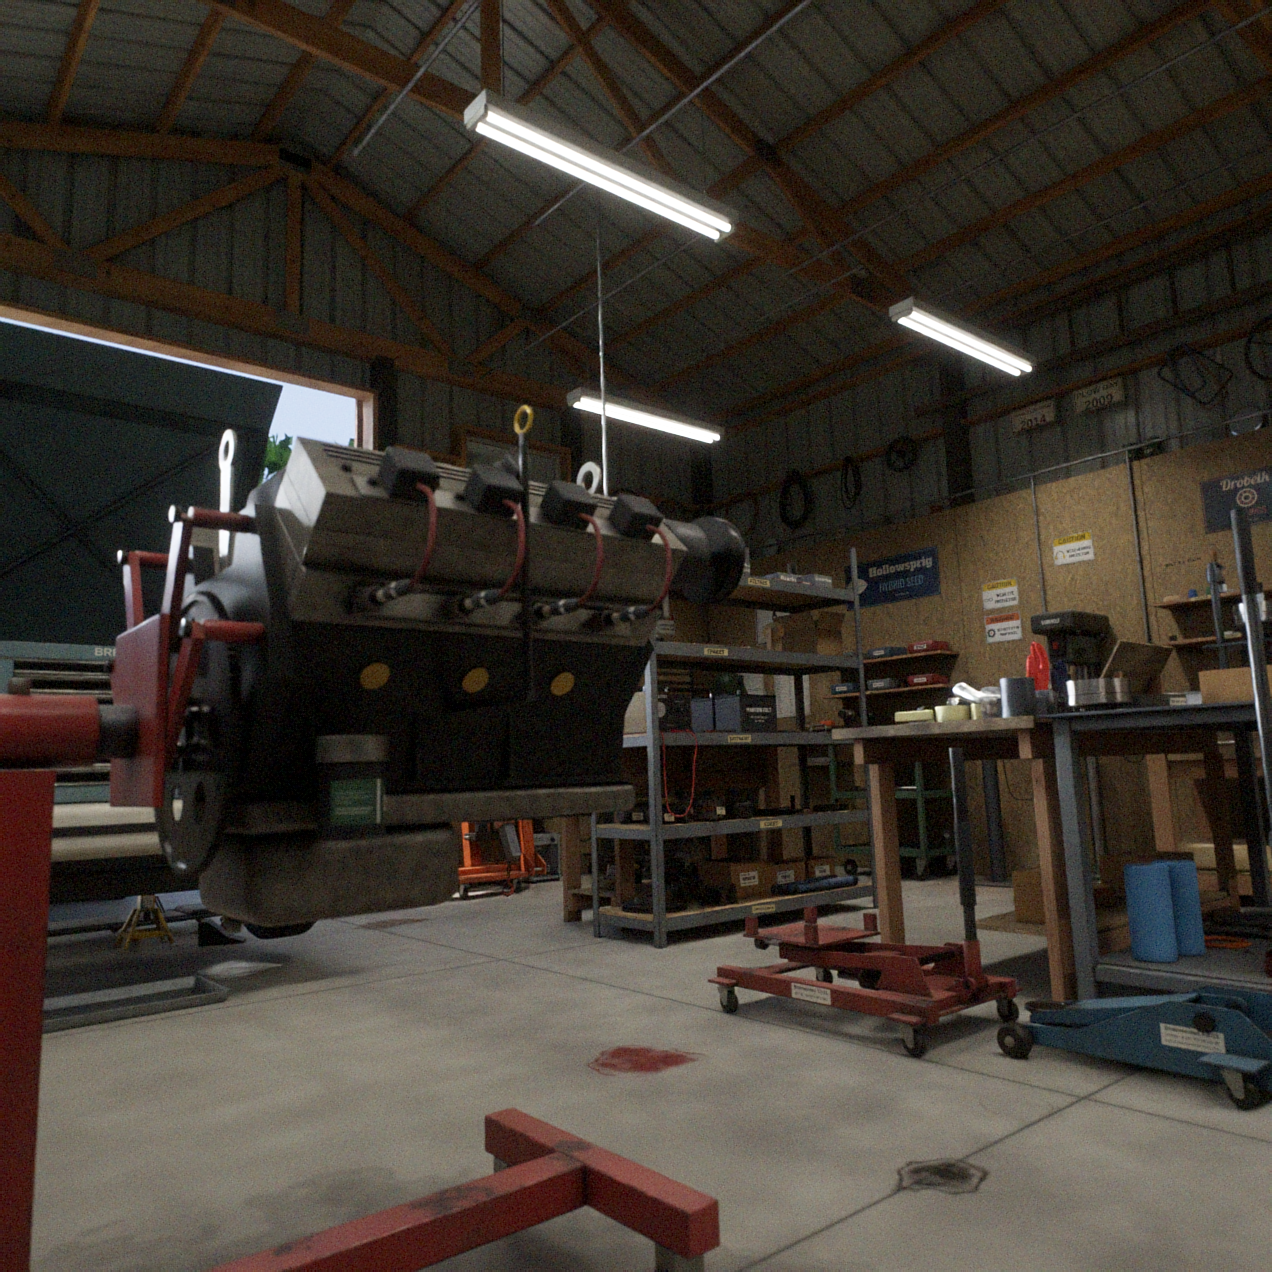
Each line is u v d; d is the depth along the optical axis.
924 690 6.563
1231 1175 1.687
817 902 4.680
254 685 1.091
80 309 5.606
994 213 5.914
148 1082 2.427
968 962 2.561
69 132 5.613
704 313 7.365
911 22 4.934
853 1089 2.200
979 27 4.883
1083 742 3.077
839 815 4.869
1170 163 5.382
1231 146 5.190
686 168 6.115
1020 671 6.104
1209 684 2.498
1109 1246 1.456
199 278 6.069
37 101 5.466
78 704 1.101
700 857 7.936
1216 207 5.455
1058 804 2.887
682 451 8.614
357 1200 1.703
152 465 4.300
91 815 3.050
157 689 1.083
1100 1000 2.430
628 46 5.401
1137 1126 1.924
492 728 1.316
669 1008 3.008
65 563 4.284
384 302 6.891
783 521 7.711
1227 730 3.548
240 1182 1.797
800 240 6.350
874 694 6.782
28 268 5.372
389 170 6.682
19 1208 1.003
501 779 1.327
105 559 4.354
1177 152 5.290
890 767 3.353
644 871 6.568
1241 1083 1.998
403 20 5.553
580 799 1.401
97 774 3.228
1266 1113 1.971
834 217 6.047
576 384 7.939
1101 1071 2.268
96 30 5.038
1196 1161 1.750
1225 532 5.246
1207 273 5.549
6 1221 0.994
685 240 6.699
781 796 7.568
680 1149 1.884
